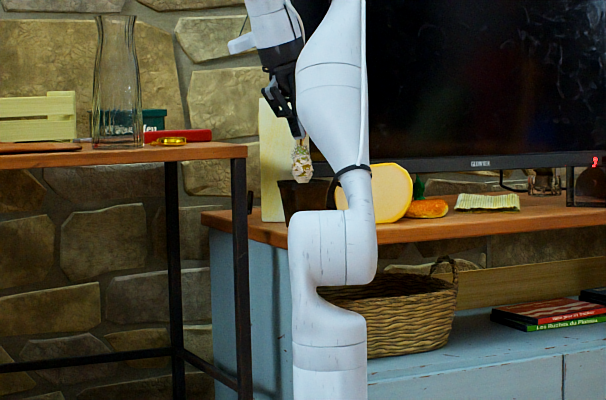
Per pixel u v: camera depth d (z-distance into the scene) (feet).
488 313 8.125
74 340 7.159
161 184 7.347
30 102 6.291
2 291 6.984
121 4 7.149
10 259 6.964
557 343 7.146
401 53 7.210
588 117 7.603
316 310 4.768
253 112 7.595
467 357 6.848
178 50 7.374
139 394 7.388
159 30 7.273
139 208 7.294
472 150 7.391
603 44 7.594
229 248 7.119
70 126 6.407
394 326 6.828
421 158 7.302
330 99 4.930
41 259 7.052
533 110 7.488
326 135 4.934
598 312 7.738
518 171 8.563
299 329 4.811
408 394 6.572
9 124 6.244
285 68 6.286
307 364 4.807
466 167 7.384
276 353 6.569
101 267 7.201
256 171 7.619
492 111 7.409
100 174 7.163
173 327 7.279
